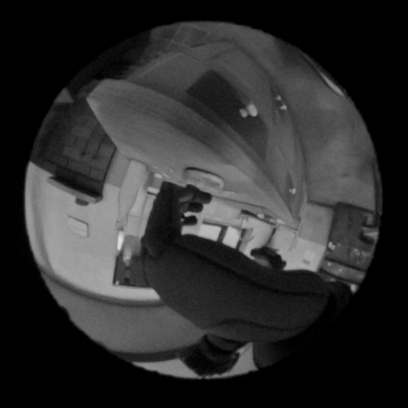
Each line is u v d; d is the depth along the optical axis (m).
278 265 0.087
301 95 0.239
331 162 0.533
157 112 0.067
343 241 0.608
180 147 0.121
